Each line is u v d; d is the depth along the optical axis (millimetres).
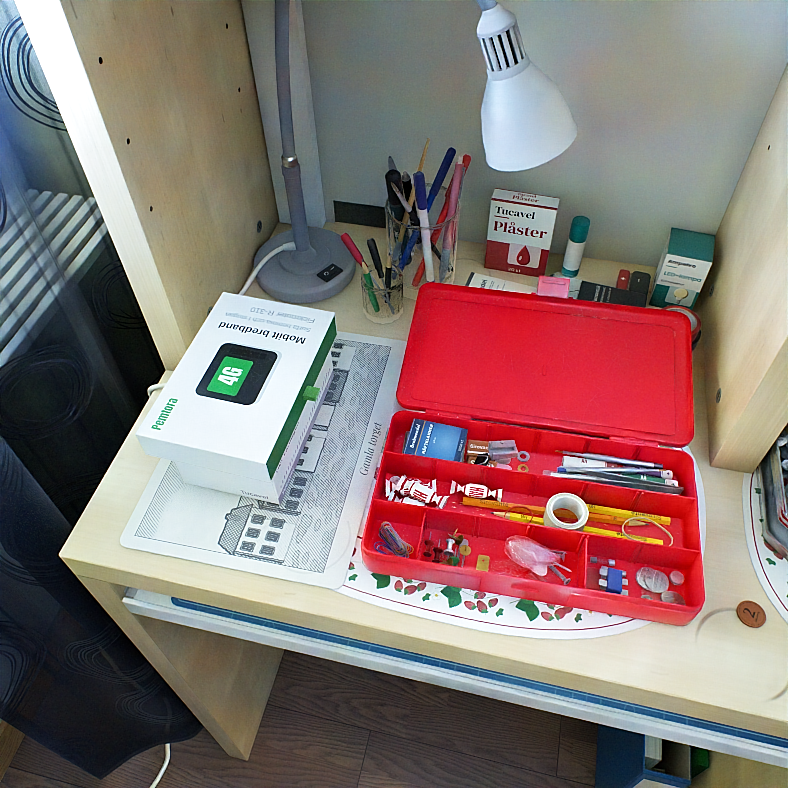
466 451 677
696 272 752
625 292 787
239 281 820
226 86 706
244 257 823
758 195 661
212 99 682
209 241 727
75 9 474
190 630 854
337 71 750
